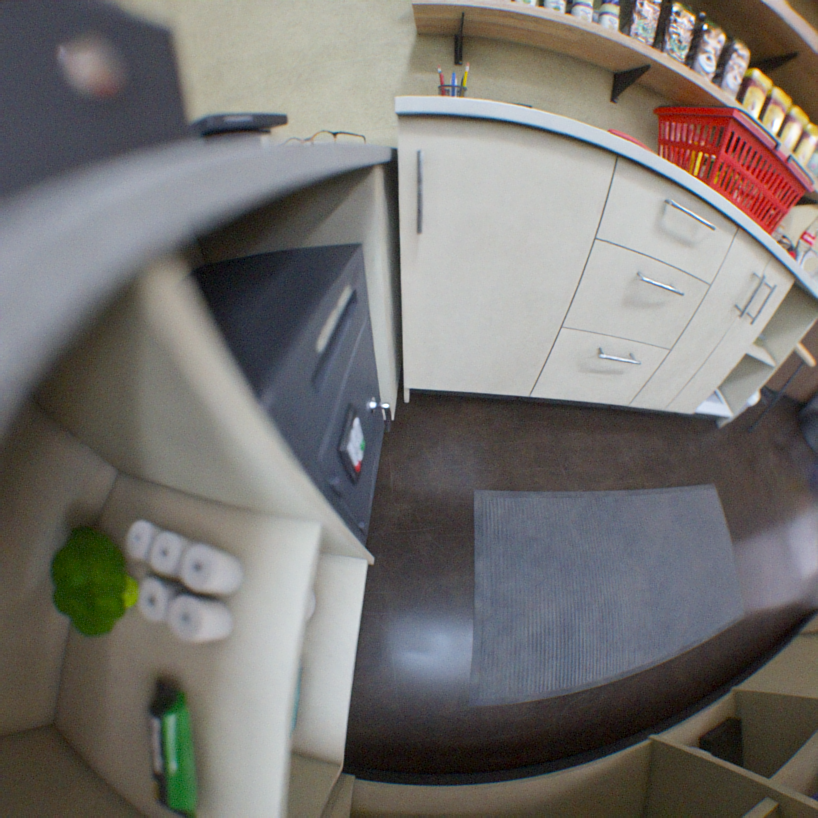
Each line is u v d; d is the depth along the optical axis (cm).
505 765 30.6
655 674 37.5
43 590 12.8
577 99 37.1
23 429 14.5
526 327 67.7
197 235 44.5
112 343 8.8
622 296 54.1
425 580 64.7
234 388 13.4
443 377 86.7
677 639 41.7
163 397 12.3
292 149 10.8
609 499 74.5
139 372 10.6
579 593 58.3
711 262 37.0
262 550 28.2
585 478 80.5
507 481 81.5
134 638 18.1
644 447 86.3
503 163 36.9
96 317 7.4
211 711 15.0
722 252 33.3
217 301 34.4
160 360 9.8
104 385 11.9
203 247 47.2
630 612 51.8
